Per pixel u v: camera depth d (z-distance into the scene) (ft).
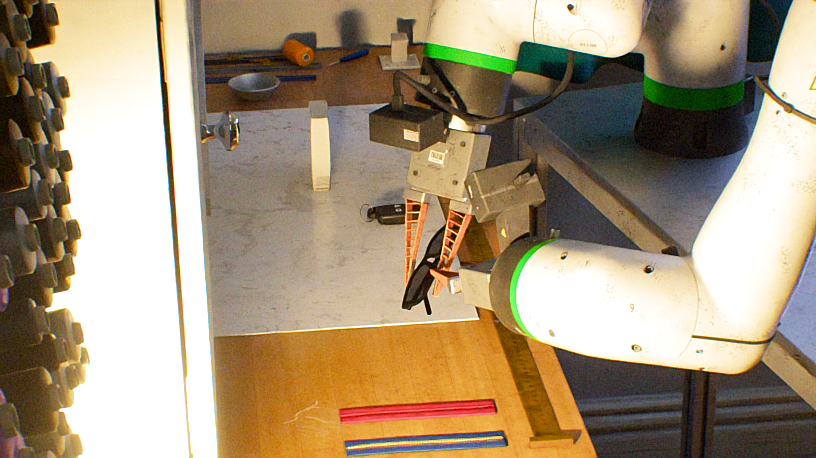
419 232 6.609
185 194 3.861
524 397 6.211
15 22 2.737
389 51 9.622
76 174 3.811
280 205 7.742
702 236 5.516
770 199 5.329
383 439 5.965
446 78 6.379
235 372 6.413
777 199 5.321
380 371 6.403
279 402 6.213
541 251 5.637
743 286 5.421
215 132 4.886
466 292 6.109
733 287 5.431
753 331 5.496
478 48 6.348
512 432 6.007
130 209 3.857
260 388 6.304
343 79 9.227
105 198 3.840
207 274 4.454
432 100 6.230
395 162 8.168
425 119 6.188
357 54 9.515
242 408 6.179
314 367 6.438
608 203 7.742
